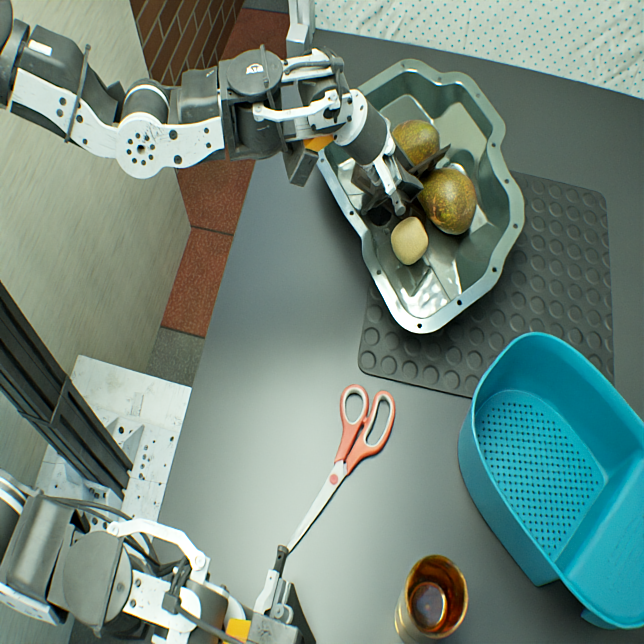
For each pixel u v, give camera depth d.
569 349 0.668
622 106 0.983
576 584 0.583
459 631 0.645
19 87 0.541
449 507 0.706
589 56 0.966
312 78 0.629
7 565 0.464
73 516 0.497
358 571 0.678
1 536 0.475
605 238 0.859
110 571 0.449
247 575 0.678
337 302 0.829
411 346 0.793
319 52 0.635
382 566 0.679
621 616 0.567
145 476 1.051
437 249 0.850
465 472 0.696
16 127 0.956
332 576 0.676
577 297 0.818
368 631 0.649
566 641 0.633
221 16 2.146
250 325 0.817
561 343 0.671
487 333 0.798
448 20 0.995
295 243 0.872
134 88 0.632
